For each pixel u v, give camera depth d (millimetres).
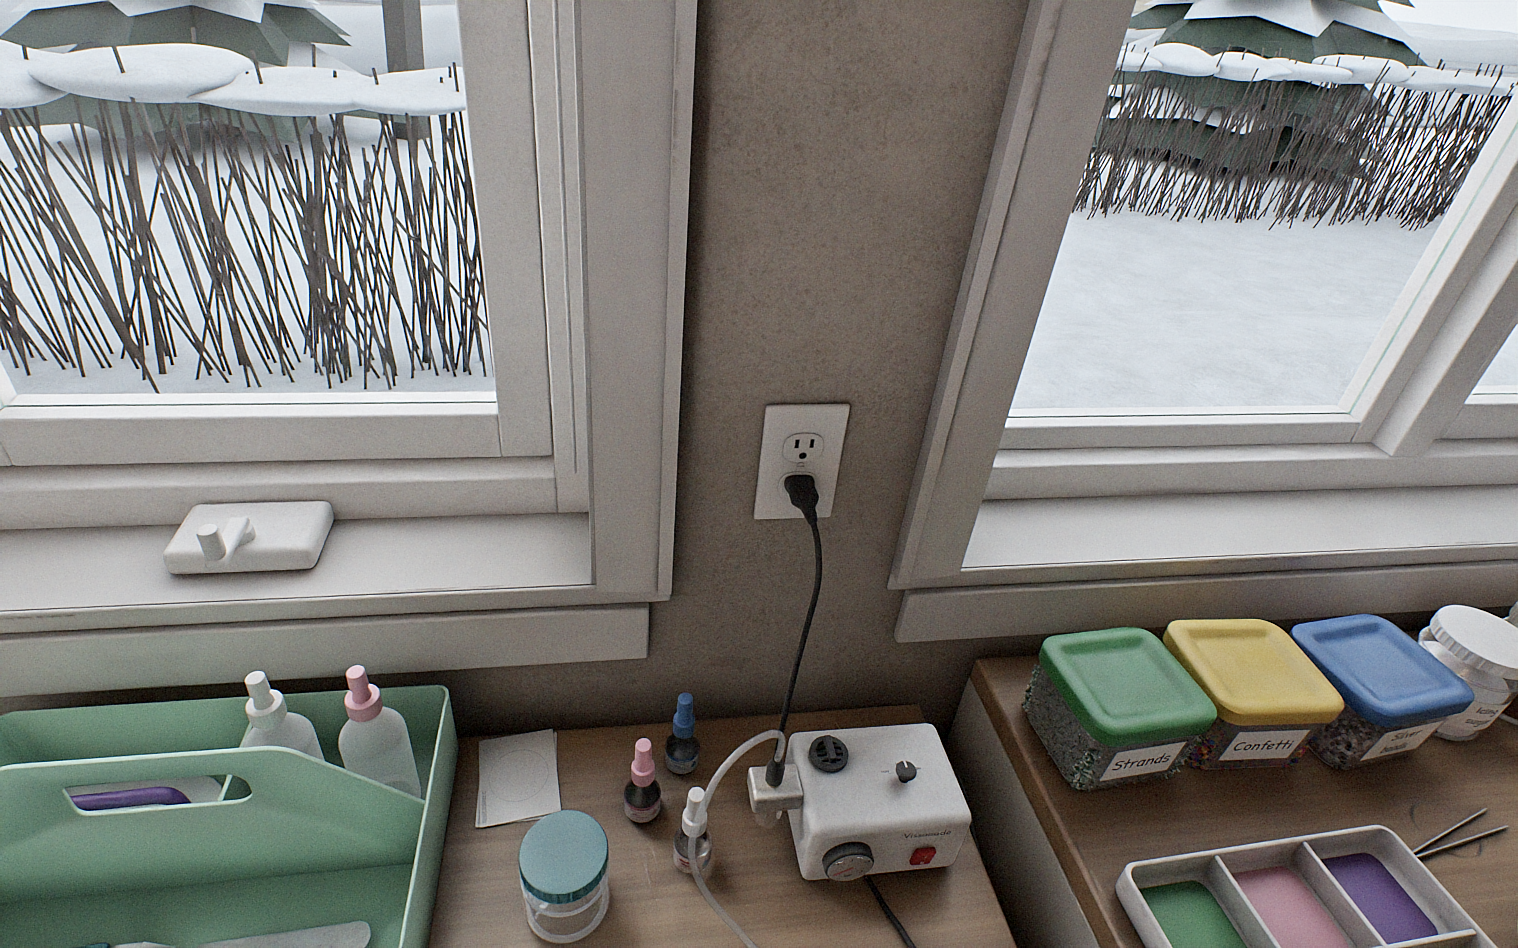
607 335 579
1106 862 663
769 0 484
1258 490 935
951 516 726
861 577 770
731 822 731
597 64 480
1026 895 744
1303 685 723
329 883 655
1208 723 677
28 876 610
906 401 663
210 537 636
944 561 758
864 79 517
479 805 724
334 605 688
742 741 802
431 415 758
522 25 590
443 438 773
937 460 680
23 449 716
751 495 695
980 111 540
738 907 669
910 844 672
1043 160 552
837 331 617
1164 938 586
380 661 722
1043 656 730
